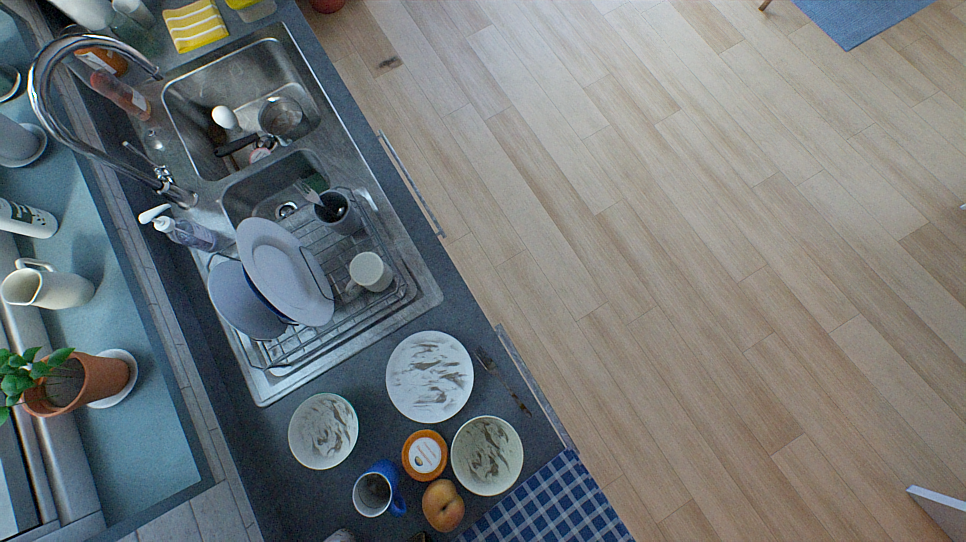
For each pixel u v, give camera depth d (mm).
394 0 2266
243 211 1067
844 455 1642
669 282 1830
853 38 2133
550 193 1952
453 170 1992
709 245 1871
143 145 1030
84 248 819
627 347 1761
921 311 1780
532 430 846
